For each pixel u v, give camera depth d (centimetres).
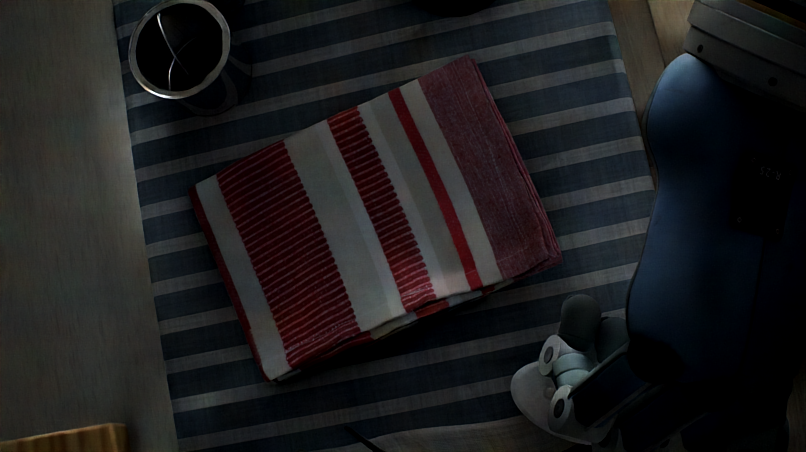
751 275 59.3
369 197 89.8
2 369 72.9
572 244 87.8
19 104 84.3
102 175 97.9
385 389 88.2
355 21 93.5
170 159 94.0
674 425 62.5
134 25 96.5
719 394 59.3
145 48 90.0
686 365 58.7
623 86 89.4
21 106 84.5
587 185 88.4
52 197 86.8
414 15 92.8
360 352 89.0
